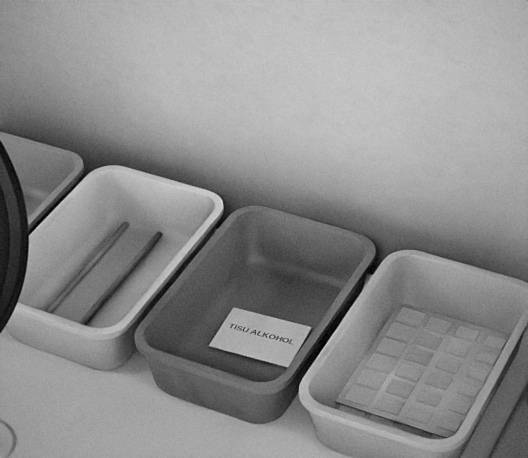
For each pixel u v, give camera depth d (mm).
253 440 842
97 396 872
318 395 832
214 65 927
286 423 851
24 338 896
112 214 986
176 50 934
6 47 1000
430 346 881
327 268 932
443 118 871
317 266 935
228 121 948
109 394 873
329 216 955
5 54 1004
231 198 985
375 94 884
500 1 809
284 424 851
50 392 875
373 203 932
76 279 940
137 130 989
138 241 973
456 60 844
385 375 864
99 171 971
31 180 1010
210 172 980
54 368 891
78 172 971
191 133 968
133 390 875
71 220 952
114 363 879
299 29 882
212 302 919
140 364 892
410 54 856
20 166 1009
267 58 905
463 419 836
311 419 853
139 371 887
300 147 933
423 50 851
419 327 895
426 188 907
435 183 901
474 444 834
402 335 889
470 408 843
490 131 861
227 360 886
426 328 894
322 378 833
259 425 851
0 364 894
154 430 850
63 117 1013
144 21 932
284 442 840
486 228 903
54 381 882
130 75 964
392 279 899
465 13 824
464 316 901
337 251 922
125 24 941
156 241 969
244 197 979
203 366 831
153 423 854
